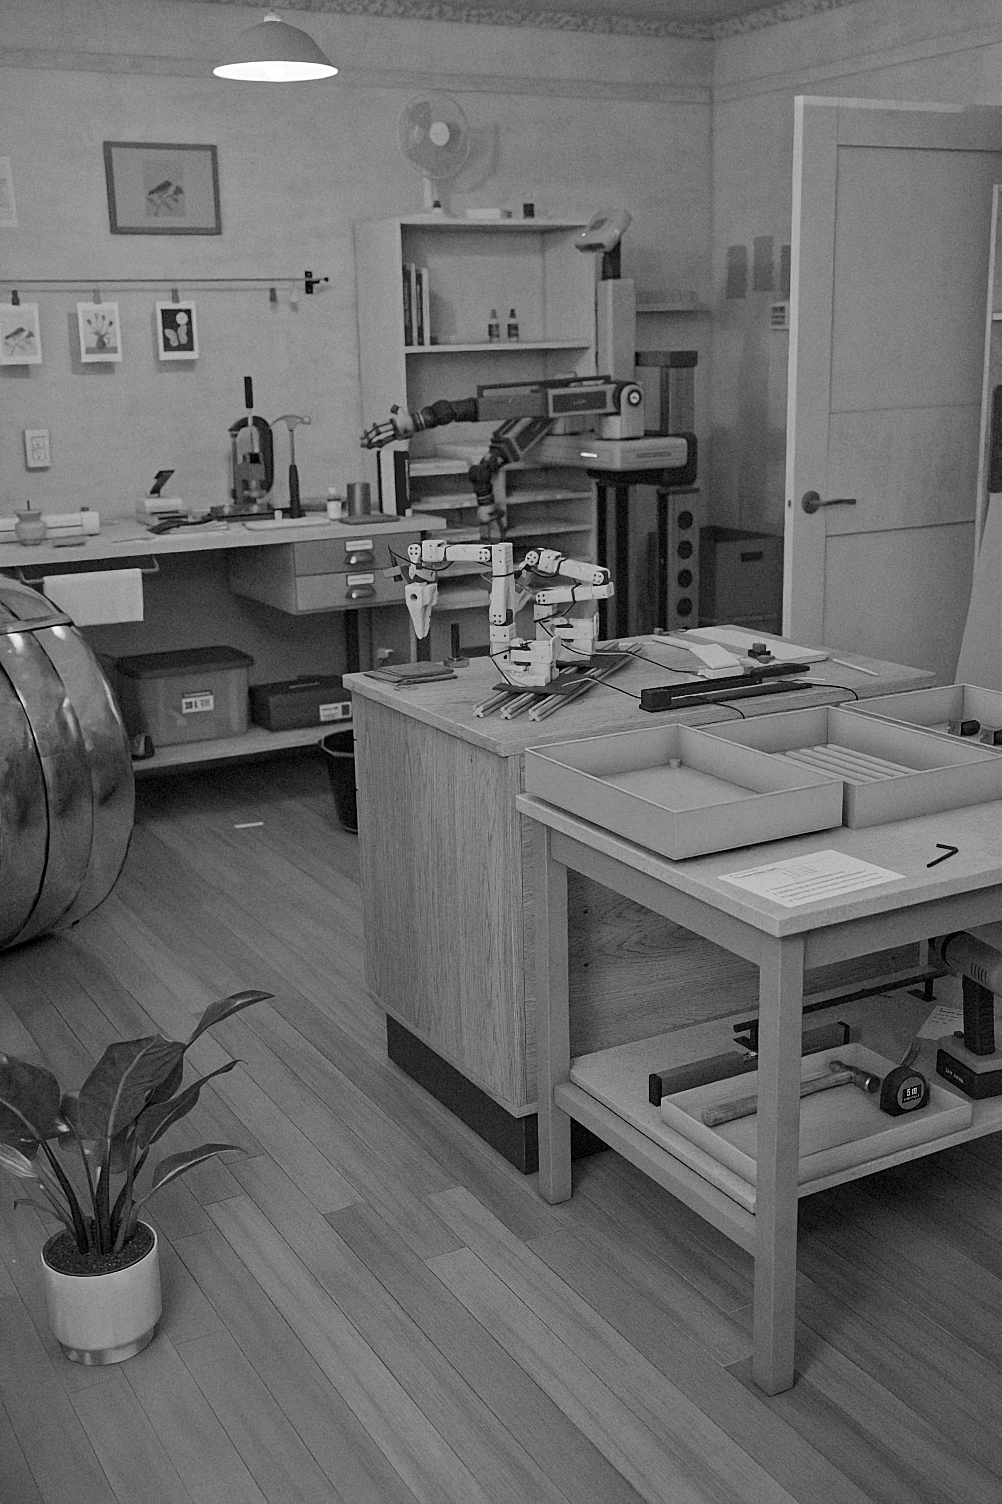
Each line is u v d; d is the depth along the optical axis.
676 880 2.272
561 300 5.775
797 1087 2.185
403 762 3.053
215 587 5.521
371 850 3.248
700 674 3.066
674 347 6.204
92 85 4.995
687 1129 2.507
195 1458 2.190
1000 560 3.982
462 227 5.511
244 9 5.168
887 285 4.568
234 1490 2.128
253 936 4.069
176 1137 3.062
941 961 3.138
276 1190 2.865
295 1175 2.914
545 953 2.683
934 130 4.521
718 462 6.339
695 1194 2.397
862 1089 2.653
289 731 5.246
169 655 5.245
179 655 5.241
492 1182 2.874
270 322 5.421
